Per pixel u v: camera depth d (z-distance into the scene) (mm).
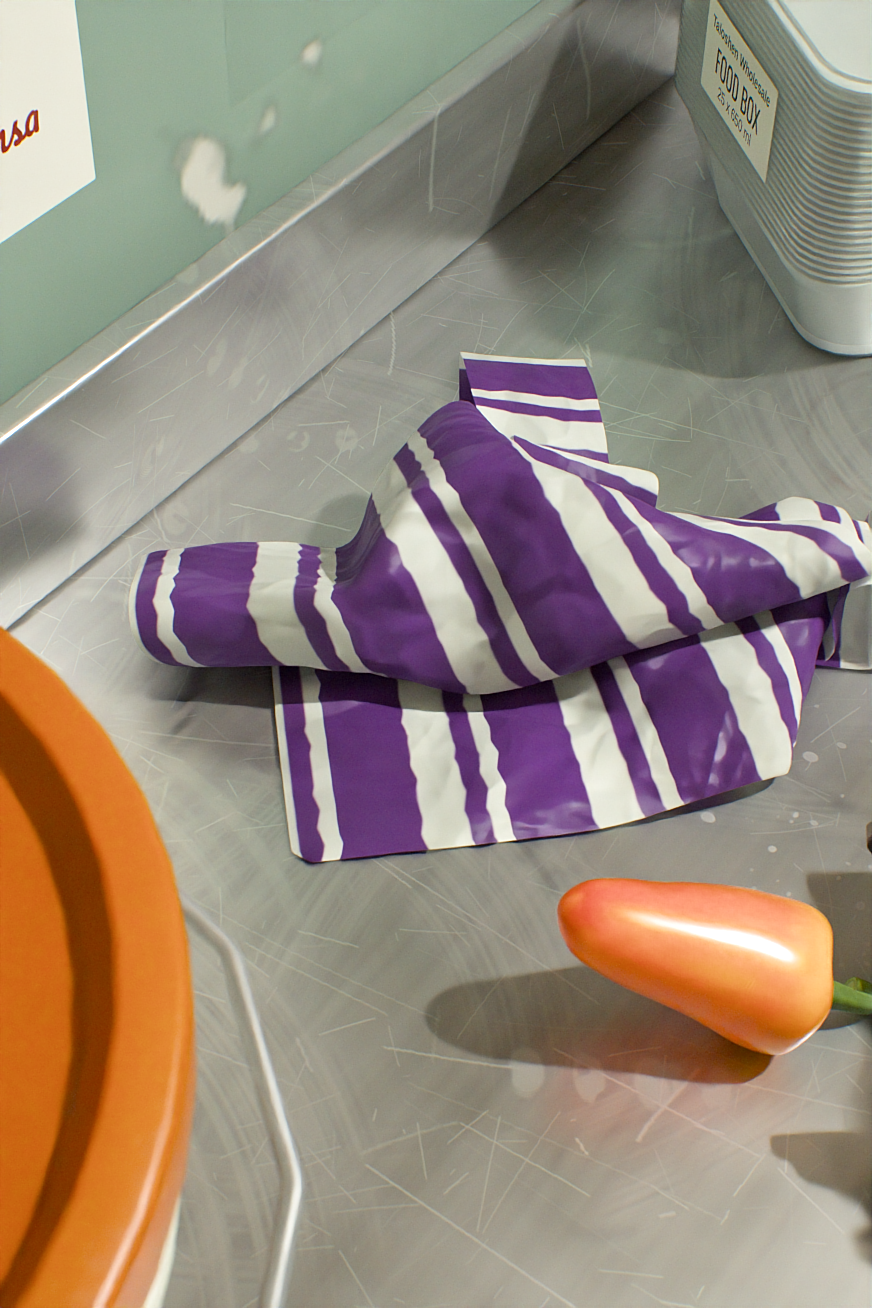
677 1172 656
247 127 864
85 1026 379
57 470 791
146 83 802
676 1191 652
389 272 928
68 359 789
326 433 889
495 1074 679
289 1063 680
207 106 837
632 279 966
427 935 715
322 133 909
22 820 412
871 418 902
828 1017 696
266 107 869
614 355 928
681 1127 667
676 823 750
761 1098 675
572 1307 626
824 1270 636
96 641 805
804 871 737
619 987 702
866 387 916
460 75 926
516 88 954
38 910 397
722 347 933
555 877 733
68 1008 383
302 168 907
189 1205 646
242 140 865
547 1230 642
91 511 819
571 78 992
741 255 979
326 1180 652
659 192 1012
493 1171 655
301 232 860
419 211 928
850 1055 686
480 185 963
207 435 863
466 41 974
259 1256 635
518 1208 647
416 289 954
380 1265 634
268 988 699
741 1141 664
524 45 946
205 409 855
